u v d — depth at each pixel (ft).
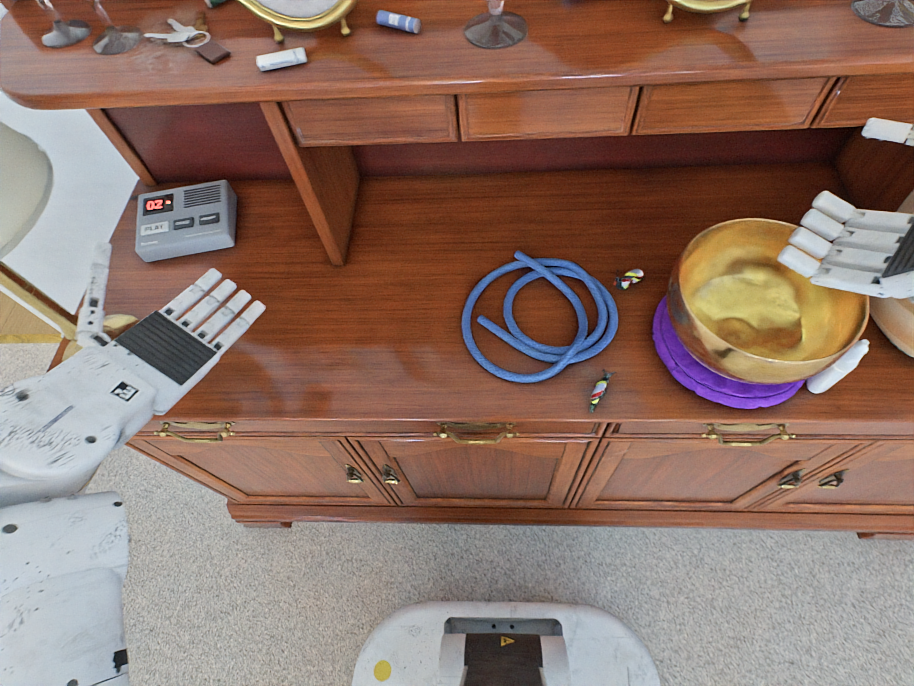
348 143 2.072
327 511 4.162
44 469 1.192
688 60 1.717
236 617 4.210
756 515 3.914
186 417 2.362
